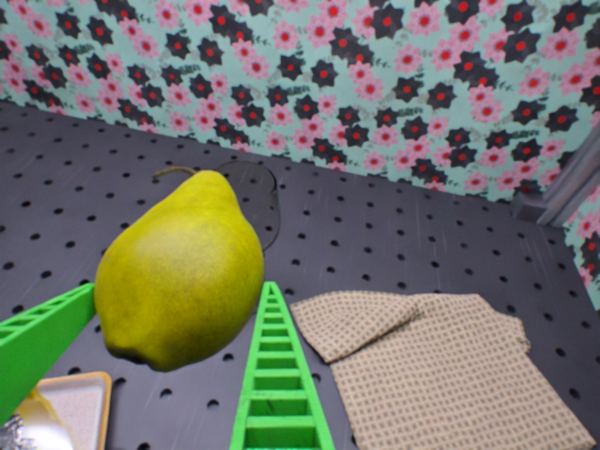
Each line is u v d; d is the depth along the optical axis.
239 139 0.692
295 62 0.577
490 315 0.486
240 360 0.430
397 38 0.528
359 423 0.395
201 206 0.153
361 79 0.576
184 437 0.370
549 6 0.472
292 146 0.682
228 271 0.138
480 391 0.432
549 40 0.497
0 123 0.684
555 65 0.516
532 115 0.567
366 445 0.381
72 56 0.638
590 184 0.585
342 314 0.468
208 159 0.678
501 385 0.439
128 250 0.140
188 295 0.131
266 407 0.082
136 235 0.144
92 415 0.369
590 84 0.524
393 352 0.455
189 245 0.137
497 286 0.548
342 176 0.687
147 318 0.132
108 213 0.562
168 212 0.151
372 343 0.460
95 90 0.676
